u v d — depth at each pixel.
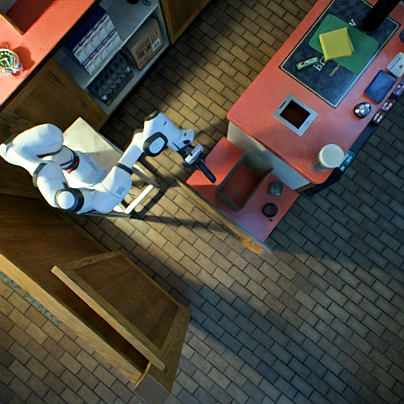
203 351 2.007
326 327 2.025
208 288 2.055
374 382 1.986
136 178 2.143
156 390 1.042
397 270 2.069
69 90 1.575
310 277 2.063
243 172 1.518
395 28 1.283
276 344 2.012
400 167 2.153
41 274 1.224
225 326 2.025
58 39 1.300
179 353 1.352
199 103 2.208
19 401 1.973
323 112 1.242
